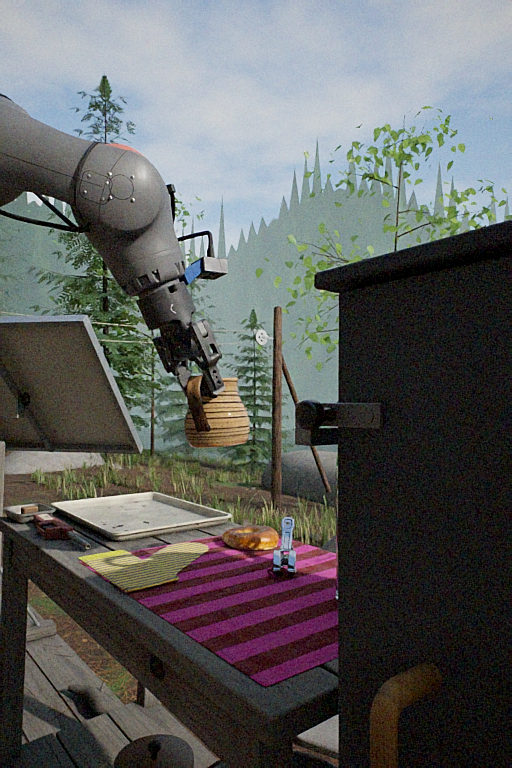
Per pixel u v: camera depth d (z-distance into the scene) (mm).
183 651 552
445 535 292
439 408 297
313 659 535
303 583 758
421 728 302
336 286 360
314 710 468
